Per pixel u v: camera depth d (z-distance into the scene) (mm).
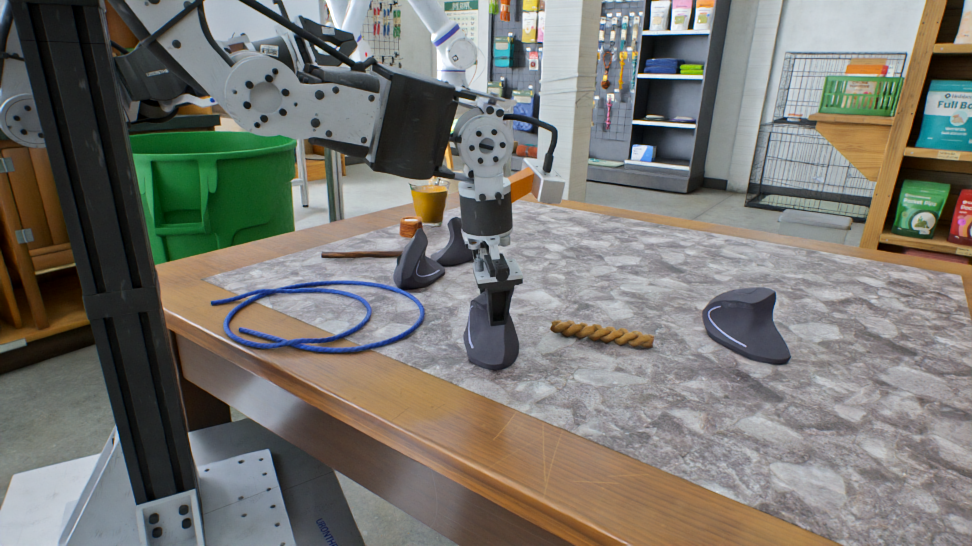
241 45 756
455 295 815
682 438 506
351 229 1140
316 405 589
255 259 951
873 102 2557
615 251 1033
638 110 5347
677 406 555
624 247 1058
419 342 673
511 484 449
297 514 729
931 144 2089
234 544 669
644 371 619
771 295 646
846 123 2515
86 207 526
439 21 2797
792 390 588
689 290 854
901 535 404
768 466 472
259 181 1728
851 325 745
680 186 5063
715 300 697
